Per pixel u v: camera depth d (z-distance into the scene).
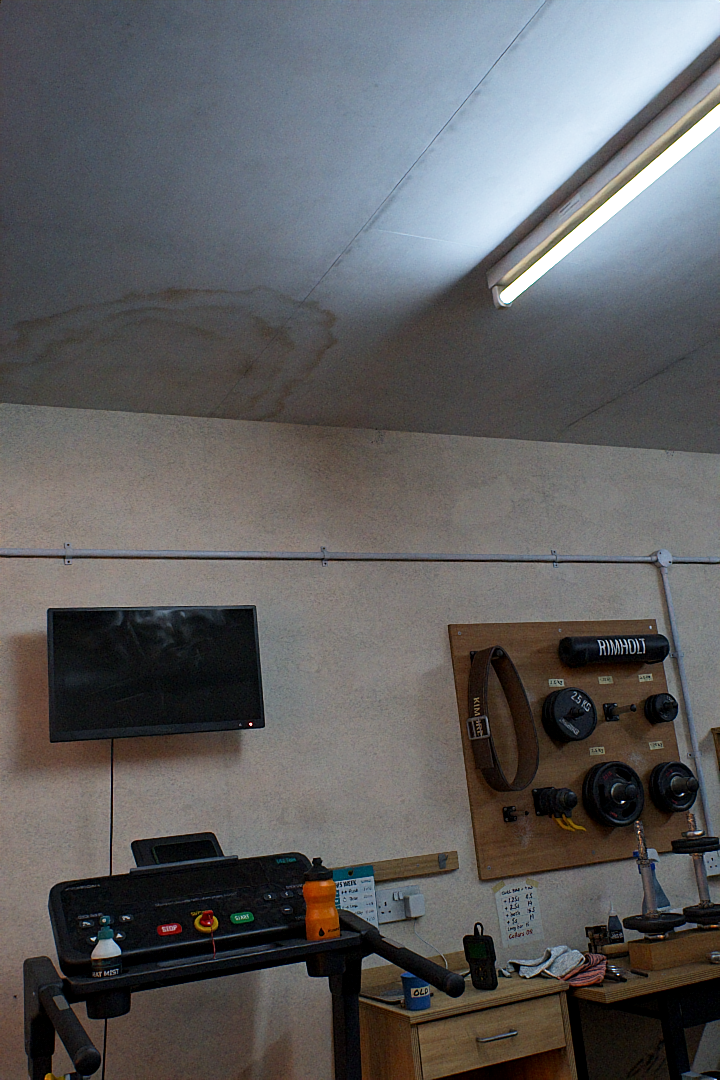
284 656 2.893
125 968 2.056
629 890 3.180
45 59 1.526
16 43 1.489
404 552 3.159
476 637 3.167
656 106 1.784
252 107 1.678
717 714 3.529
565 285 2.407
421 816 2.942
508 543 3.340
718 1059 3.153
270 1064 2.578
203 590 2.842
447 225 2.095
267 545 2.964
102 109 1.646
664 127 1.787
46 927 2.441
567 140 1.854
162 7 1.450
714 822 3.396
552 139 1.846
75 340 2.427
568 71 1.671
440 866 2.903
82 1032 1.704
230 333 2.474
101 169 1.798
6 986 2.371
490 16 1.533
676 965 2.647
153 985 2.167
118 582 2.744
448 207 2.030
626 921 2.691
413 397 3.002
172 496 2.878
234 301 2.319
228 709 2.646
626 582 3.513
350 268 2.226
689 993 2.554
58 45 1.501
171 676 2.605
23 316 2.287
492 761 2.949
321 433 3.146
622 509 3.596
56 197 1.865
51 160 1.760
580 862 3.110
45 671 2.600
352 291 2.329
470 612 3.204
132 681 2.558
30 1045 2.024
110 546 2.761
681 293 2.510
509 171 1.930
